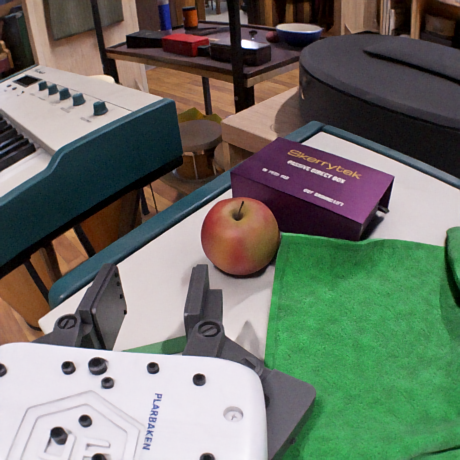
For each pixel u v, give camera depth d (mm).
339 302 285
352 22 3897
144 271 328
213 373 106
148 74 3465
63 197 396
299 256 305
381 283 295
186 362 110
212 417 93
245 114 750
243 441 86
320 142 478
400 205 374
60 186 387
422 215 360
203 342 138
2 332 1289
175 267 330
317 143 476
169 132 471
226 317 287
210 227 288
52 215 395
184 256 339
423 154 487
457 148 454
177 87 3079
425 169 419
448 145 458
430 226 347
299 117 728
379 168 427
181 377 105
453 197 380
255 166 351
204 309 164
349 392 225
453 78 549
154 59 1073
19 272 1048
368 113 511
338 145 471
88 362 104
